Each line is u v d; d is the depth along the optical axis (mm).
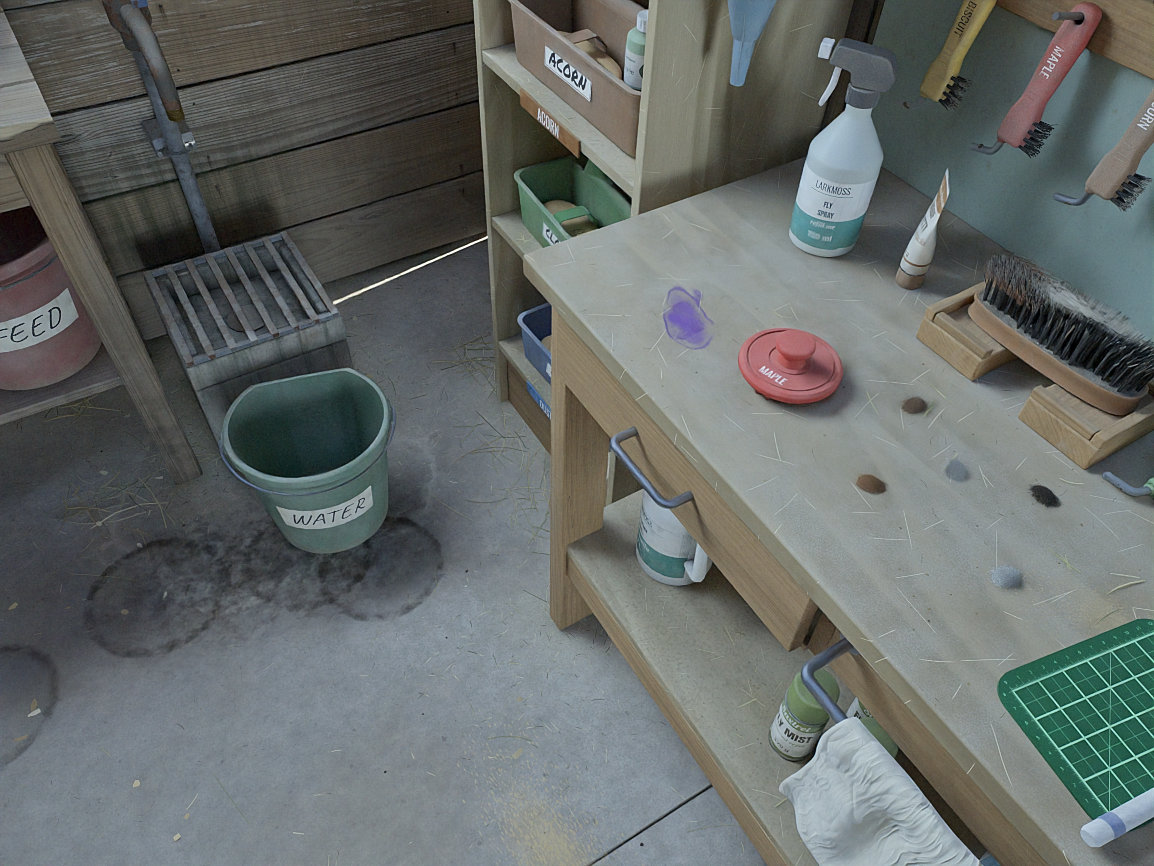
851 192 1044
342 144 2159
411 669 1681
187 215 2074
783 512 851
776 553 845
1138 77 926
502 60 1480
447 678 1670
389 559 1841
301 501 1672
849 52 963
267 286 1901
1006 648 762
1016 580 804
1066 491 877
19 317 1593
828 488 872
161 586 1787
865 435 919
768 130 1287
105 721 1603
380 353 2247
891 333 1025
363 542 1867
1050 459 904
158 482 1959
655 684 1402
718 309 1046
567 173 1723
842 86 1285
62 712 1613
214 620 1739
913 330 1029
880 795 770
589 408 1138
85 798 1516
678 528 1356
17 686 1644
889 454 903
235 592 1781
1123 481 870
